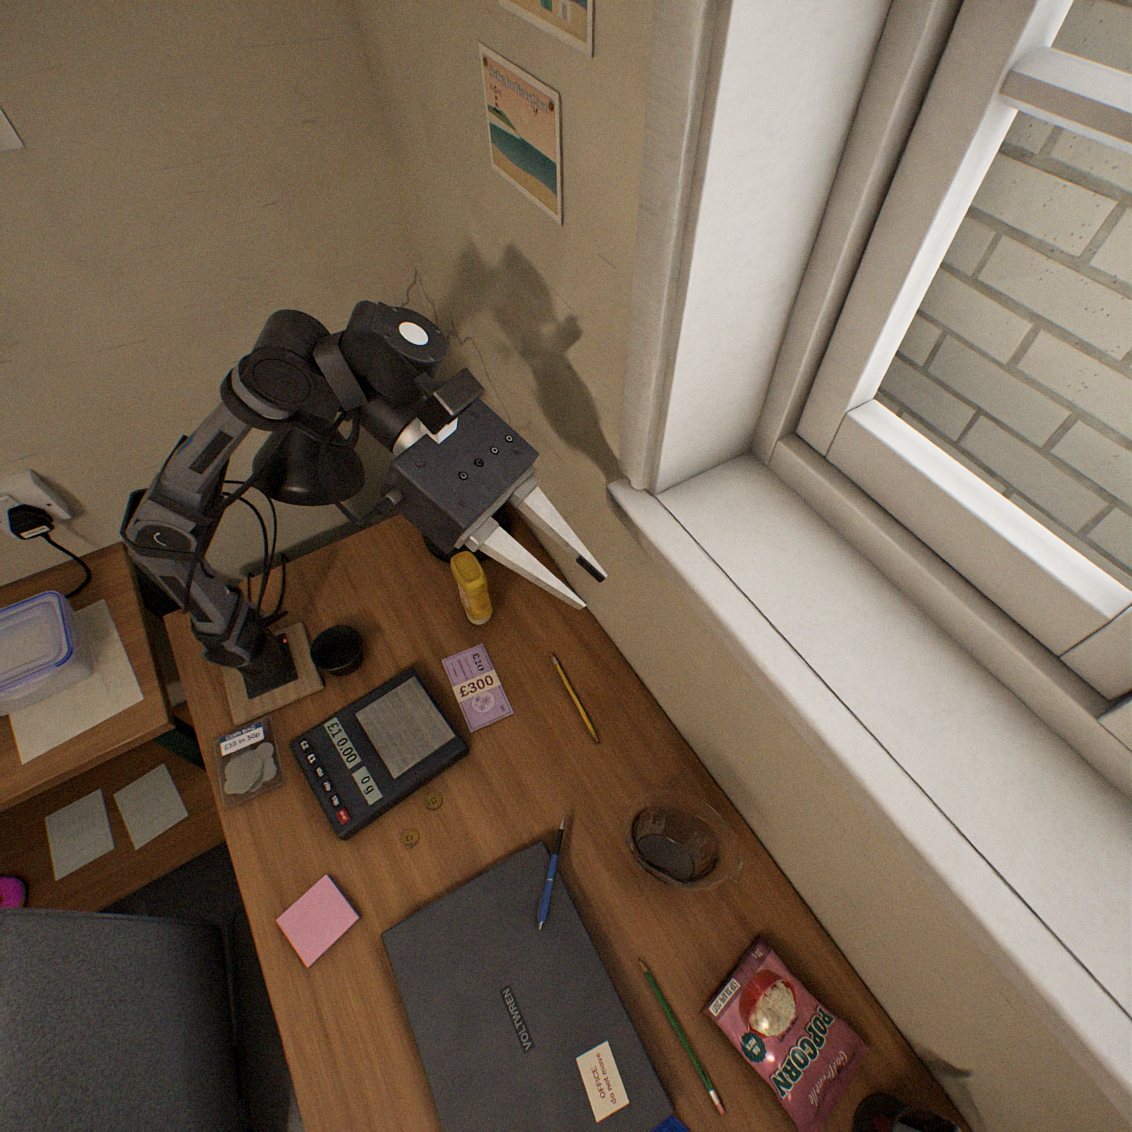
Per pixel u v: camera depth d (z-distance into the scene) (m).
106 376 0.925
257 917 0.792
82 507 1.046
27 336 0.839
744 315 0.537
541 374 0.798
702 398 0.593
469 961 0.748
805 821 0.715
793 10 0.360
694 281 0.474
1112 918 0.450
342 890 0.813
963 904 0.456
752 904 0.816
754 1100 0.702
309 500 0.741
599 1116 0.670
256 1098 0.903
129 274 0.851
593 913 0.805
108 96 0.721
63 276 0.815
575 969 0.746
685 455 0.651
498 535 0.536
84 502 1.042
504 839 0.855
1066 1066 0.501
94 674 0.973
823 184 0.475
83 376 0.909
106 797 1.368
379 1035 0.727
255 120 0.807
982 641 0.554
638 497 0.673
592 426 0.735
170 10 0.699
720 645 0.702
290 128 0.833
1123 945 0.440
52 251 0.791
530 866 0.811
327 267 0.986
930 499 0.561
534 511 0.563
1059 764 0.515
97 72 0.702
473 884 0.797
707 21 0.350
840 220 0.490
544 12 0.469
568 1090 0.682
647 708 0.972
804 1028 0.709
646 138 0.422
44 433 0.935
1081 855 0.474
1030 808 0.493
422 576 1.103
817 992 0.762
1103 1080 0.410
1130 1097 0.396
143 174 0.786
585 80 0.468
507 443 0.547
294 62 0.788
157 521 0.606
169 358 0.954
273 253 0.929
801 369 0.597
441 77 0.668
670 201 0.428
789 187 0.457
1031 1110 0.576
